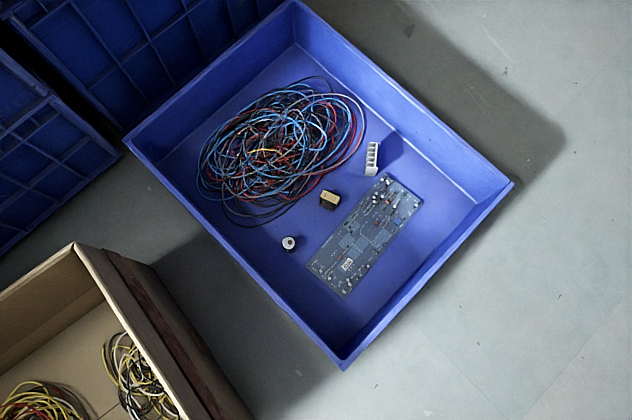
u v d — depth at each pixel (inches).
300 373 26.13
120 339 26.44
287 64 31.03
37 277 18.72
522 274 27.47
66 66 22.40
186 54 28.69
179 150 29.49
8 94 19.70
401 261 27.57
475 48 31.45
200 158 29.34
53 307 22.52
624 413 25.45
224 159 29.31
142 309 20.51
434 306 27.03
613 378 25.93
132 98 28.03
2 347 22.36
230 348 26.50
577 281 27.34
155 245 28.07
